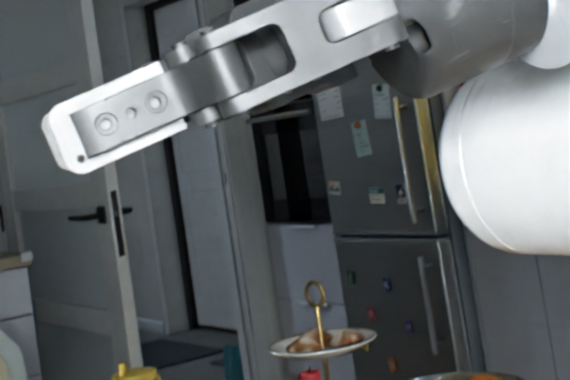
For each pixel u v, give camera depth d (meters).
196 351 6.403
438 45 0.366
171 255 7.207
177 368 6.048
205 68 0.321
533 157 0.520
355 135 4.088
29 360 3.744
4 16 4.168
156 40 7.289
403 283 3.937
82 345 3.820
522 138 0.527
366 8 0.324
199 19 4.933
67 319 3.876
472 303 3.802
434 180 3.787
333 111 4.191
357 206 4.123
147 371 1.831
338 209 4.228
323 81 0.364
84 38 3.507
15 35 4.088
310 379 1.051
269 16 0.320
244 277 4.838
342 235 4.240
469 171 0.559
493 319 3.729
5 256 3.769
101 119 0.331
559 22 0.389
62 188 3.799
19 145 4.166
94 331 3.678
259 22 0.320
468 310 3.790
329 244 4.501
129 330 3.455
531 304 3.572
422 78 0.379
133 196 7.418
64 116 0.334
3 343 2.213
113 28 7.427
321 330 1.606
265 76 0.350
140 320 7.487
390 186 3.944
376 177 4.008
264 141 4.839
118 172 7.586
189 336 6.955
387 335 4.047
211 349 6.369
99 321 3.634
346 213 4.187
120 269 3.465
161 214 7.207
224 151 4.866
